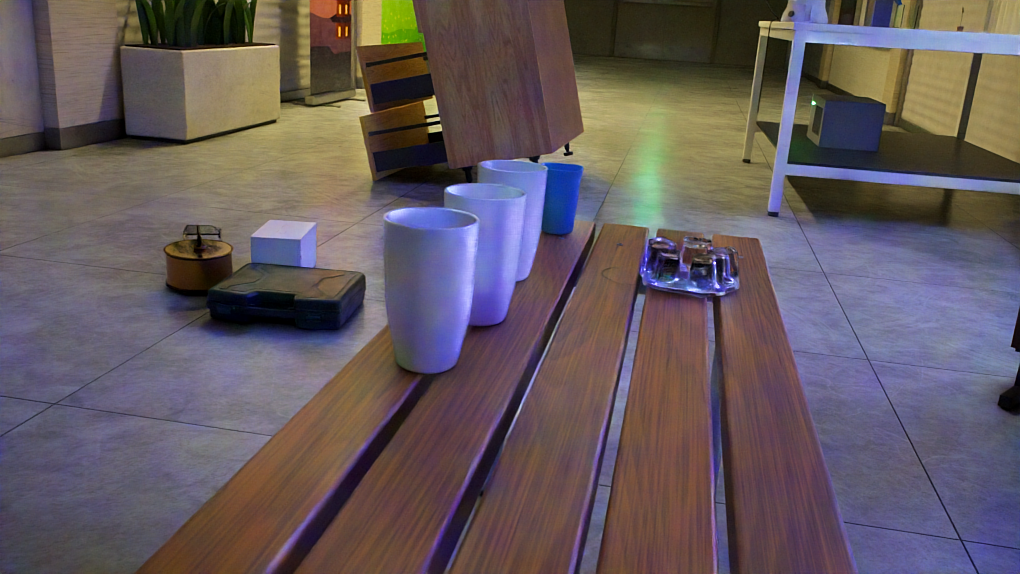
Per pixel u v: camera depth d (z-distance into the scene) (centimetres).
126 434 159.3
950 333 241.3
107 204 323.2
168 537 130.3
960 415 189.6
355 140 505.1
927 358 221.6
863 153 403.4
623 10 1673.5
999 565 136.6
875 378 206.7
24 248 264.6
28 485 141.5
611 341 92.5
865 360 217.6
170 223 302.8
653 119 702.8
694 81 1165.1
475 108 375.4
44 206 314.6
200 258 229.6
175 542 54.5
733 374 85.8
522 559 54.9
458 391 78.2
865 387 201.2
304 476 62.8
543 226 135.3
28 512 134.4
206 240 246.3
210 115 475.1
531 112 370.3
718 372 92.9
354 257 276.8
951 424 184.9
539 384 80.7
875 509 150.2
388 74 406.8
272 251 245.3
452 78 374.2
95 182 357.3
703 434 73.0
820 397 194.1
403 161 391.8
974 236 360.4
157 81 449.0
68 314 214.7
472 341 90.0
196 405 172.0
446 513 59.4
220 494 59.9
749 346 93.6
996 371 215.9
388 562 53.8
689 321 100.1
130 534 130.5
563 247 128.2
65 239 276.4
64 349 194.2
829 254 317.4
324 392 76.3
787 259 307.0
